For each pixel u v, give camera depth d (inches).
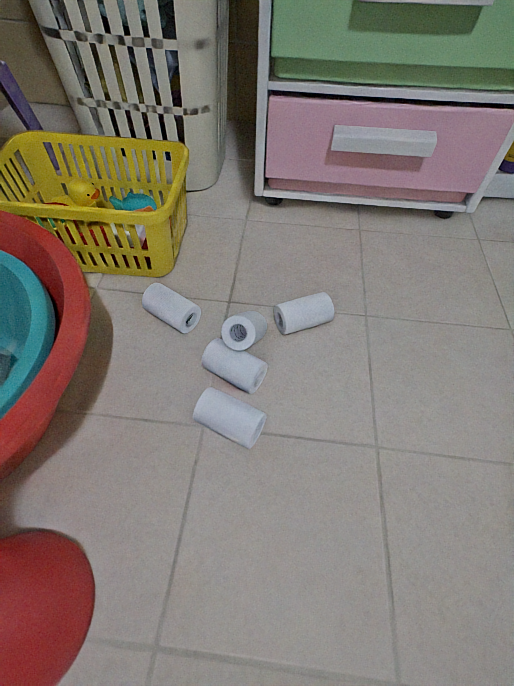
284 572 15.32
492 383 20.75
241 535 16.05
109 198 27.13
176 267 25.58
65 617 13.08
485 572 15.54
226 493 17.02
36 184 26.73
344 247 27.17
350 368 21.10
